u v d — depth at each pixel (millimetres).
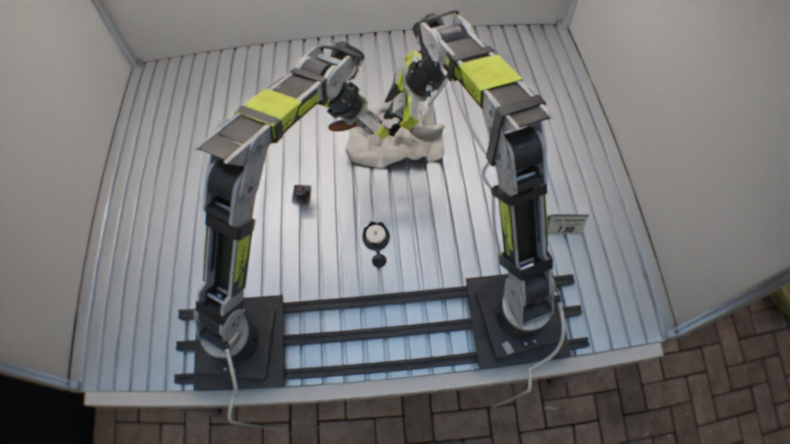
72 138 987
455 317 941
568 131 1148
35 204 842
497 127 628
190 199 1077
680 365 1688
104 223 1055
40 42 854
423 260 998
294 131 1158
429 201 1075
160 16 1160
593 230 1022
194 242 1037
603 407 1635
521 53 1271
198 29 1225
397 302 944
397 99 896
